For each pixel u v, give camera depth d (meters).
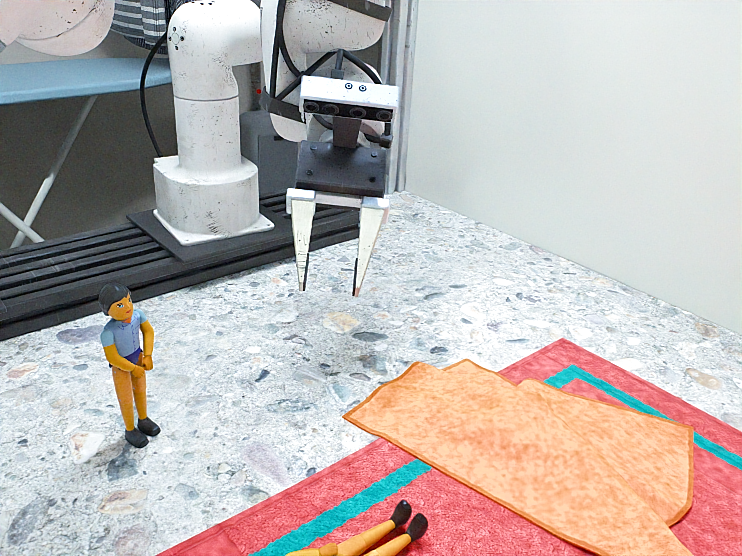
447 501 0.526
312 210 0.604
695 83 0.758
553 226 0.966
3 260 0.783
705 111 0.758
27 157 2.001
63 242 0.840
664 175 0.816
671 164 0.806
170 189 0.837
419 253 0.957
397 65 1.074
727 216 0.770
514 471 0.555
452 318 0.794
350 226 0.983
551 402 0.639
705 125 0.762
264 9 0.650
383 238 0.999
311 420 0.613
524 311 0.819
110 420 0.598
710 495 0.544
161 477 0.539
